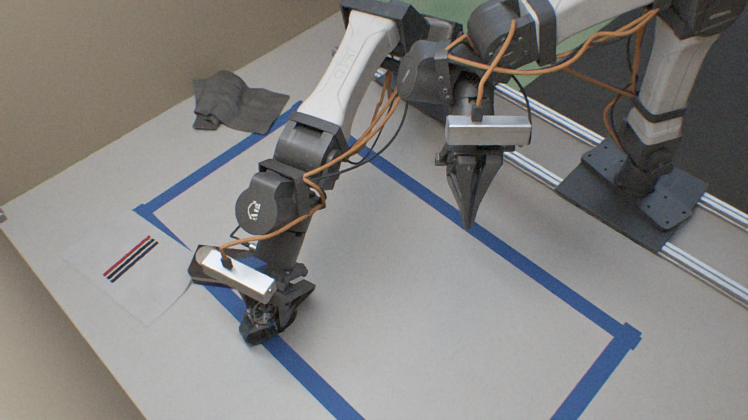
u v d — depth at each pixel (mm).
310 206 704
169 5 1017
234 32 1160
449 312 850
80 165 1053
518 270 895
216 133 1101
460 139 598
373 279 889
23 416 264
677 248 892
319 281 888
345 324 841
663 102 768
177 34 1063
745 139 2343
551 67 609
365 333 831
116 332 838
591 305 854
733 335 820
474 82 673
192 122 1122
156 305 864
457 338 824
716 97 2509
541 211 968
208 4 1076
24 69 893
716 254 908
